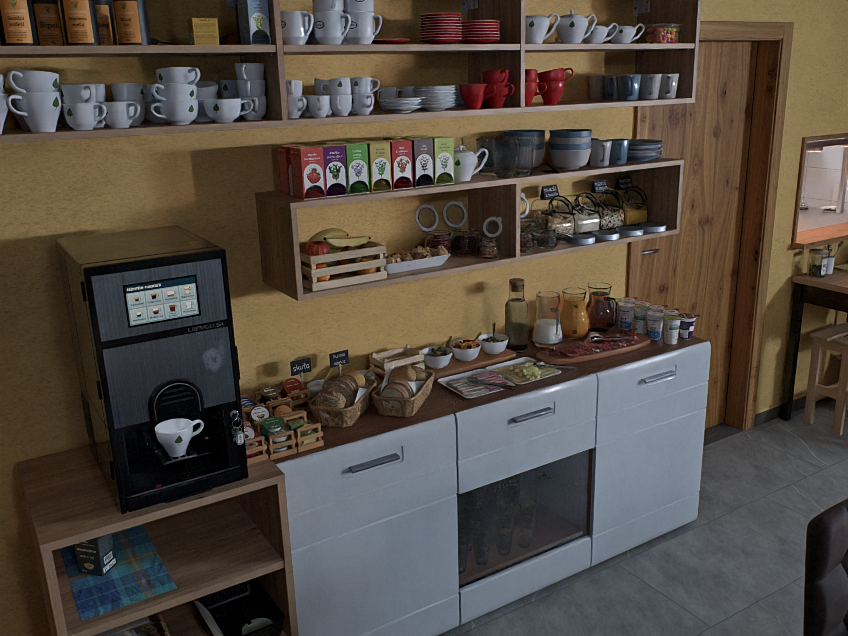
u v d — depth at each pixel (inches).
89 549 83.67
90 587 82.60
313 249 92.84
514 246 107.43
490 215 110.86
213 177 94.58
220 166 94.72
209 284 74.86
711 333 159.32
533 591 113.53
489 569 109.90
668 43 112.83
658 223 124.31
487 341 116.64
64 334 89.77
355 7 88.05
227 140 94.44
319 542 91.74
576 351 114.59
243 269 99.25
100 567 83.98
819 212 196.43
